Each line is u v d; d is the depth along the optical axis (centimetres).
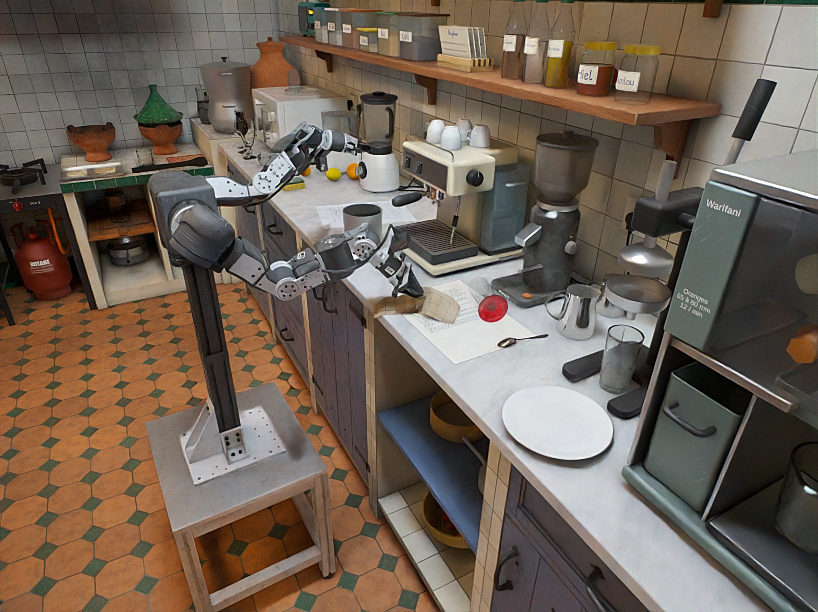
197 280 127.1
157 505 194.9
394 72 230.8
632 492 89.1
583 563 91.1
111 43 314.0
